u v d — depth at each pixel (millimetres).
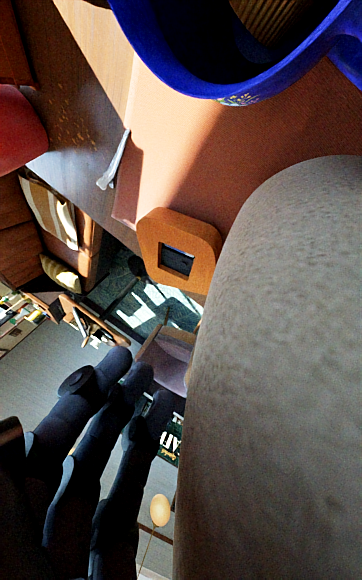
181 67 75
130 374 72
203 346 77
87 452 51
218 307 81
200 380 67
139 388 69
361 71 87
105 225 346
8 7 160
